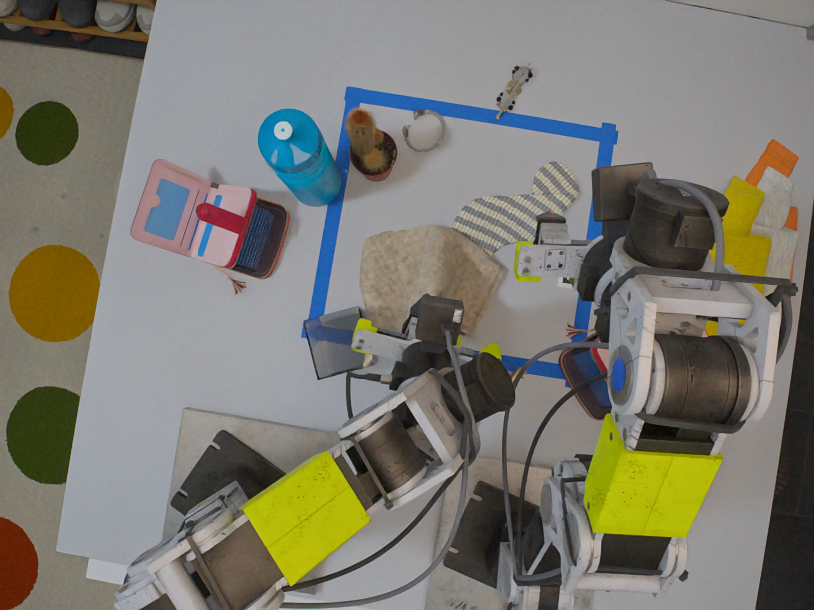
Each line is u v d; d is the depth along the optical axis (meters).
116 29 1.478
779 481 1.576
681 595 0.752
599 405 0.760
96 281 1.588
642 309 0.300
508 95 0.777
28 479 1.567
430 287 0.643
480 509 0.735
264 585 0.378
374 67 0.779
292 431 0.747
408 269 0.756
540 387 0.763
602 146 0.775
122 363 0.763
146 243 0.769
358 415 0.459
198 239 0.745
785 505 1.573
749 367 0.297
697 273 0.308
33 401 1.575
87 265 1.590
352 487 0.427
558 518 0.433
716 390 0.296
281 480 0.420
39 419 1.573
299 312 0.766
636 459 0.332
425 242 0.748
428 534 0.755
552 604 0.573
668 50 0.780
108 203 1.597
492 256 0.769
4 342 1.581
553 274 0.466
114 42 1.619
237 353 0.764
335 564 0.753
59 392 1.576
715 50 0.780
